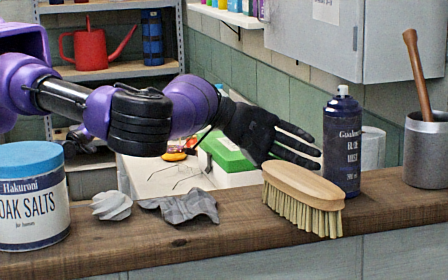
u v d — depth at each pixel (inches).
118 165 118.68
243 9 92.43
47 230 37.04
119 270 37.17
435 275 45.43
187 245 37.84
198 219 40.39
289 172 40.34
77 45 159.50
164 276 39.98
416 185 44.23
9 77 55.94
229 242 38.50
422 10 54.54
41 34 61.20
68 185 179.32
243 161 77.82
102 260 36.72
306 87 88.58
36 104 54.91
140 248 37.15
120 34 172.08
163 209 40.51
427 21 54.93
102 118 48.48
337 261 42.97
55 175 36.95
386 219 40.96
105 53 162.03
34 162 35.74
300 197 37.87
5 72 55.95
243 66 116.89
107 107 48.35
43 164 36.06
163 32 174.90
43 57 62.15
